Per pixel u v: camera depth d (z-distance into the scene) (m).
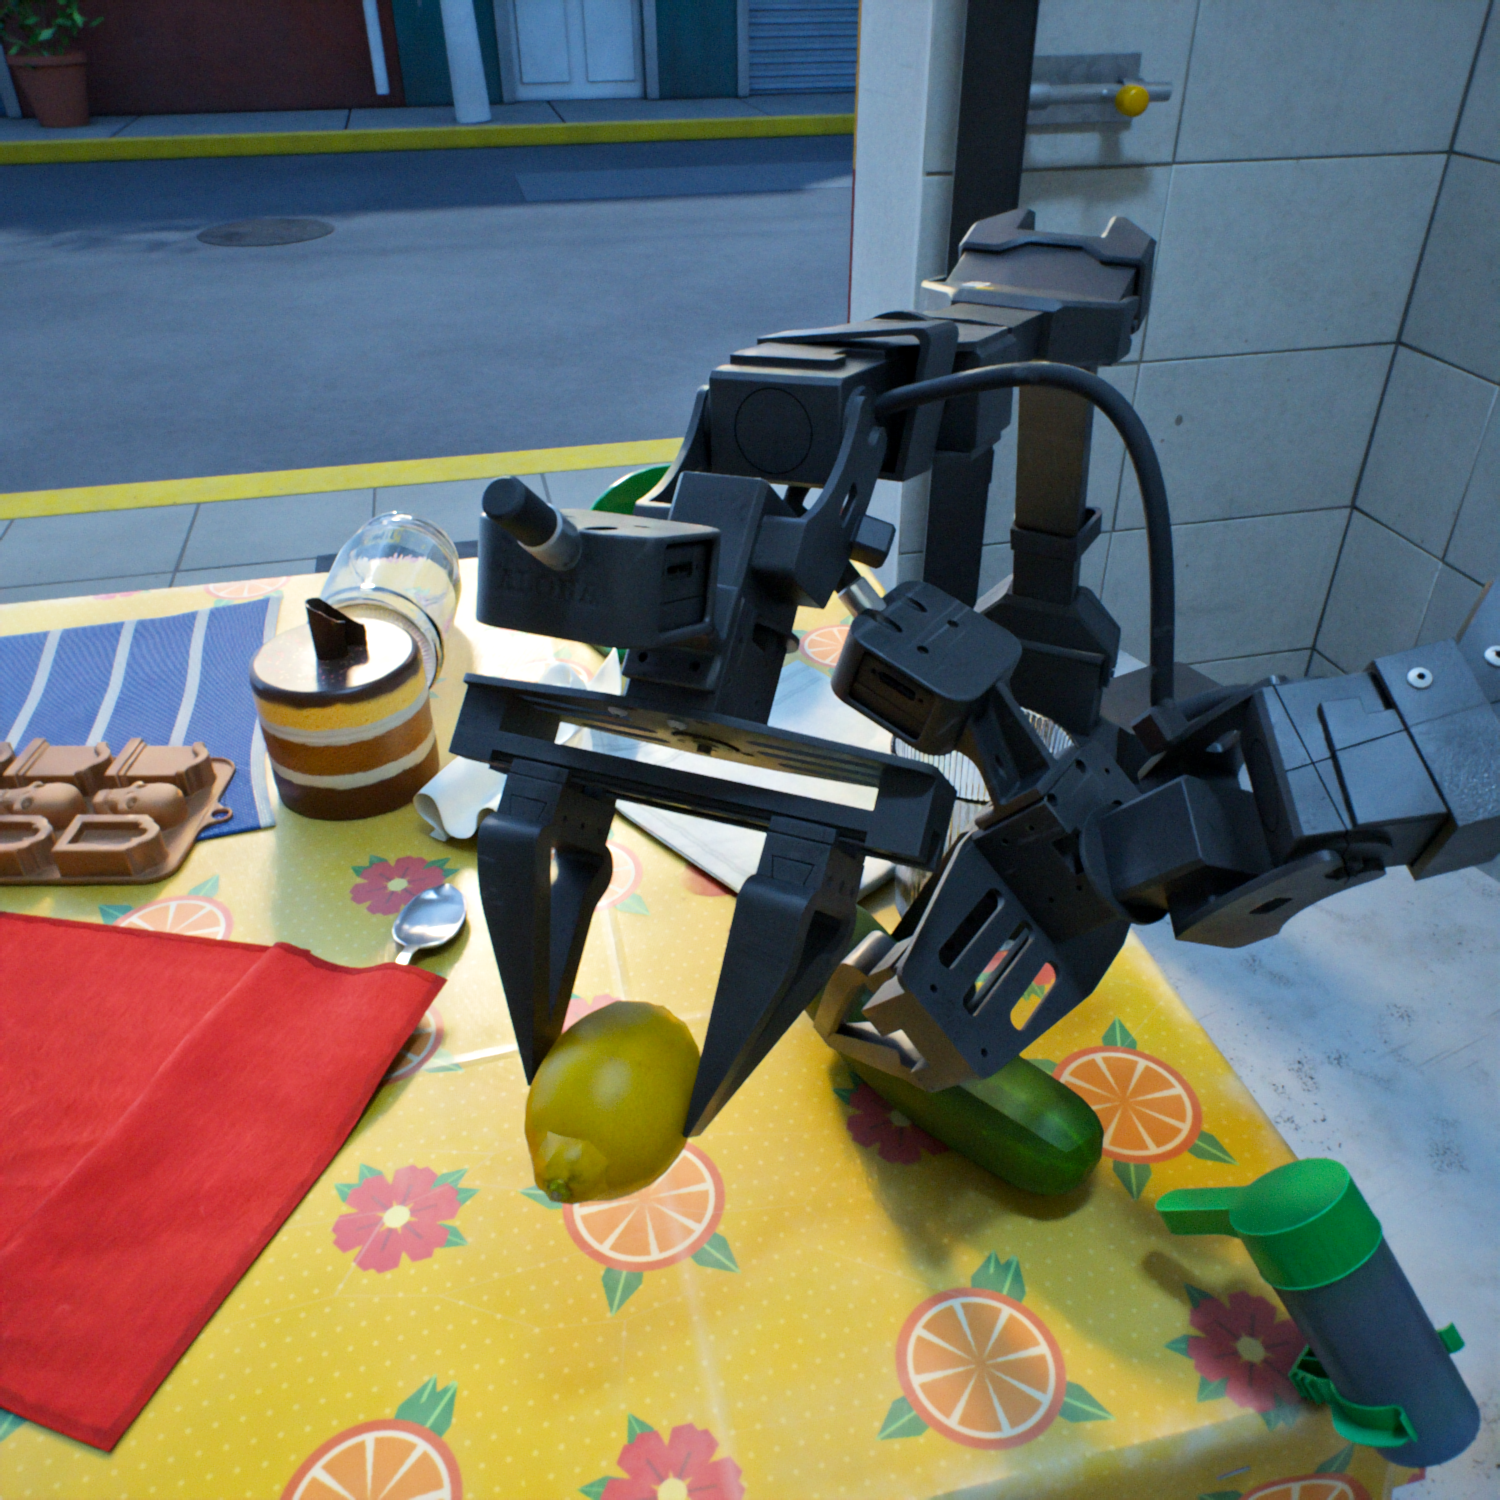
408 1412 0.388
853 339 0.419
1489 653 0.327
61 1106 0.487
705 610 0.305
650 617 0.277
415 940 0.564
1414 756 0.321
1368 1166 0.680
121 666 0.776
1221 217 1.329
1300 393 1.468
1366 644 1.581
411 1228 0.443
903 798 0.336
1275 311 1.403
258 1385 0.396
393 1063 0.507
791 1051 0.512
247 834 0.635
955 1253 0.435
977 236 0.654
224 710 0.733
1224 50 1.237
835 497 0.364
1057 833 0.387
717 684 0.340
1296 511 1.559
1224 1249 0.436
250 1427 0.385
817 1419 0.386
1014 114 1.148
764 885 0.335
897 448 0.421
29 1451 0.379
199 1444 0.380
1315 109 1.290
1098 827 0.392
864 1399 0.392
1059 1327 0.412
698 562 0.299
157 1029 0.521
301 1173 0.461
